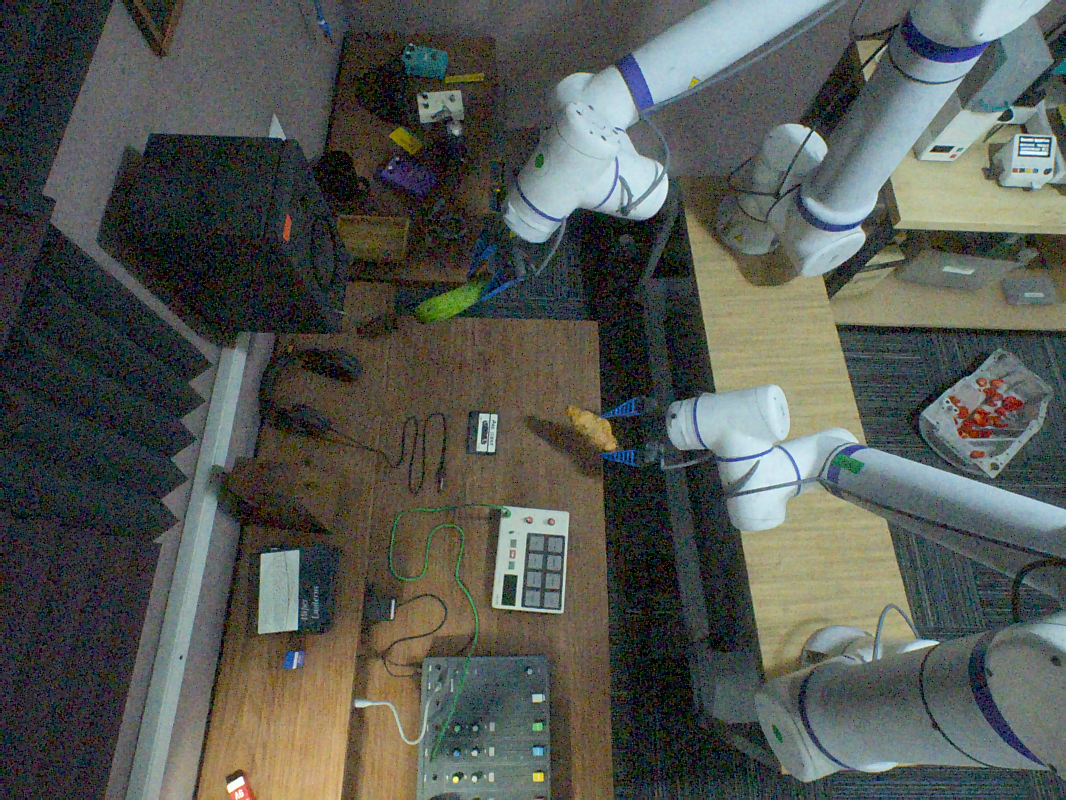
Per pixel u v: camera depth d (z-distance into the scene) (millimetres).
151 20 749
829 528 1314
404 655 1118
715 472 1775
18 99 553
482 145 1481
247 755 926
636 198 904
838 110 1821
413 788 1043
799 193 1252
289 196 679
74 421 618
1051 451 2110
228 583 1023
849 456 928
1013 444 1990
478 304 1458
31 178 545
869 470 877
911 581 1931
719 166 2165
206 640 952
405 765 1055
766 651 1219
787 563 1283
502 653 1126
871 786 1720
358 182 1386
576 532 1211
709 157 2124
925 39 845
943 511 745
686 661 1820
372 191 1418
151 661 806
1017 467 2084
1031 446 2114
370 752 1060
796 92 1857
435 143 1411
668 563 1921
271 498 875
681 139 2045
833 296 2048
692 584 1756
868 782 1723
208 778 913
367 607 1051
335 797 911
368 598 1056
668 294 2105
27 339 550
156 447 779
